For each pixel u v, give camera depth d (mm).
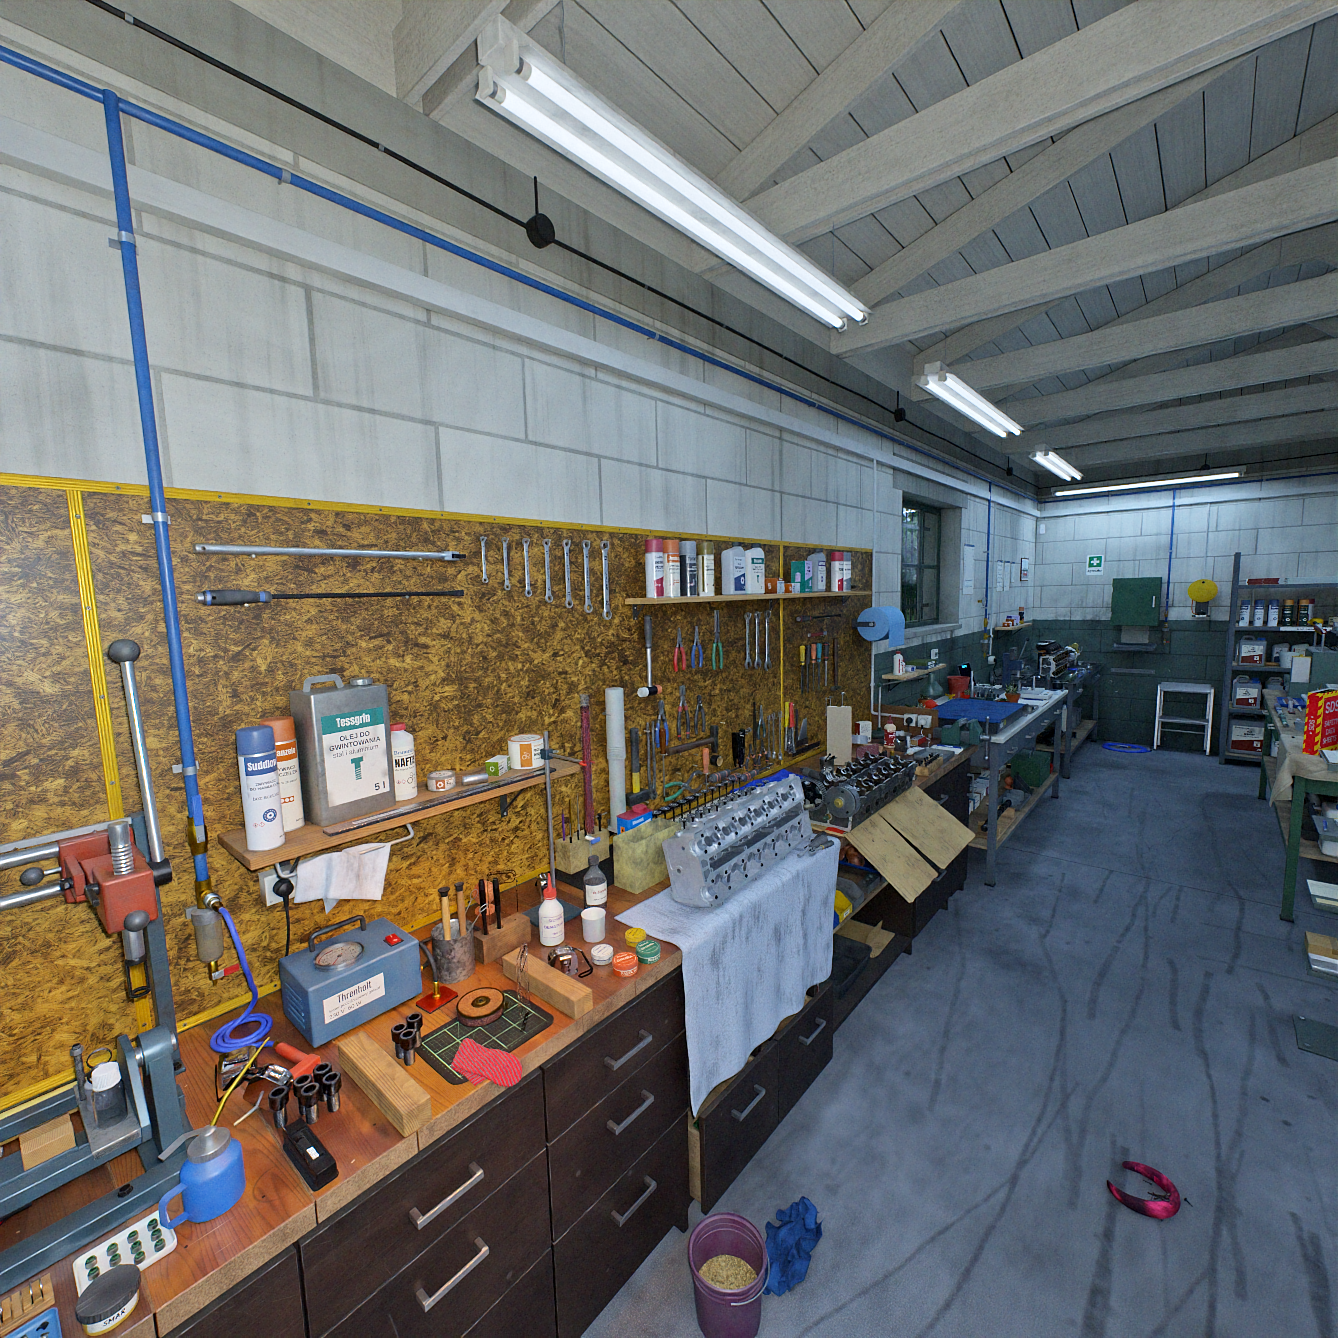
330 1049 1254
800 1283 1612
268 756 1236
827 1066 2344
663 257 2311
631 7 1762
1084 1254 1663
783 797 2180
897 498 4110
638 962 1522
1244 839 4277
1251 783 5439
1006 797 4426
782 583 2828
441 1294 1111
